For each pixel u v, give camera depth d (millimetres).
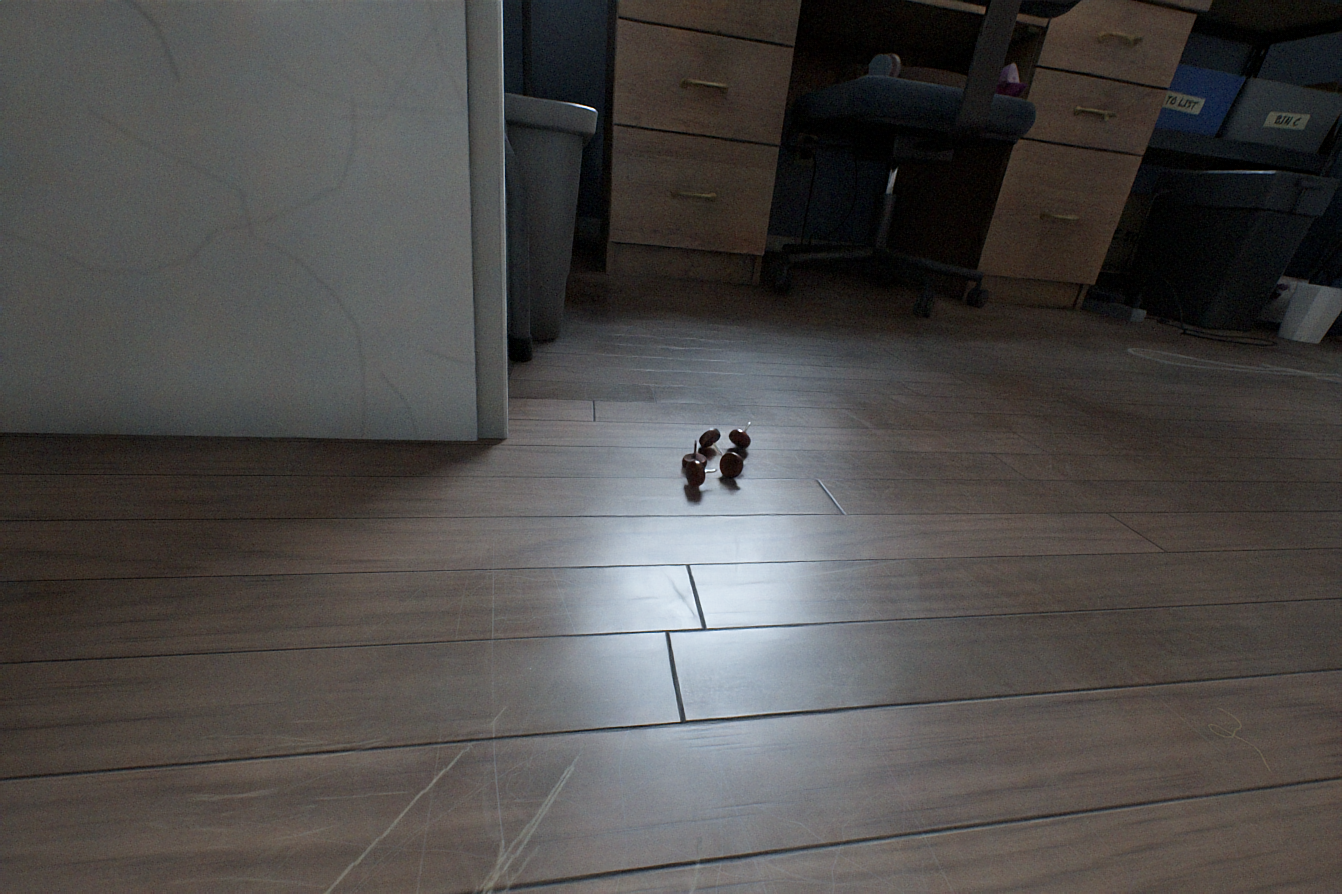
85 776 207
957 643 318
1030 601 360
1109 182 1503
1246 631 355
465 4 399
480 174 433
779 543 391
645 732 247
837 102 1219
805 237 2081
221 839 193
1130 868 215
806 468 504
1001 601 357
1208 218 1574
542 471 450
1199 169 2215
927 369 865
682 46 1209
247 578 307
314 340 439
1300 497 559
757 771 235
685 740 245
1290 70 2140
